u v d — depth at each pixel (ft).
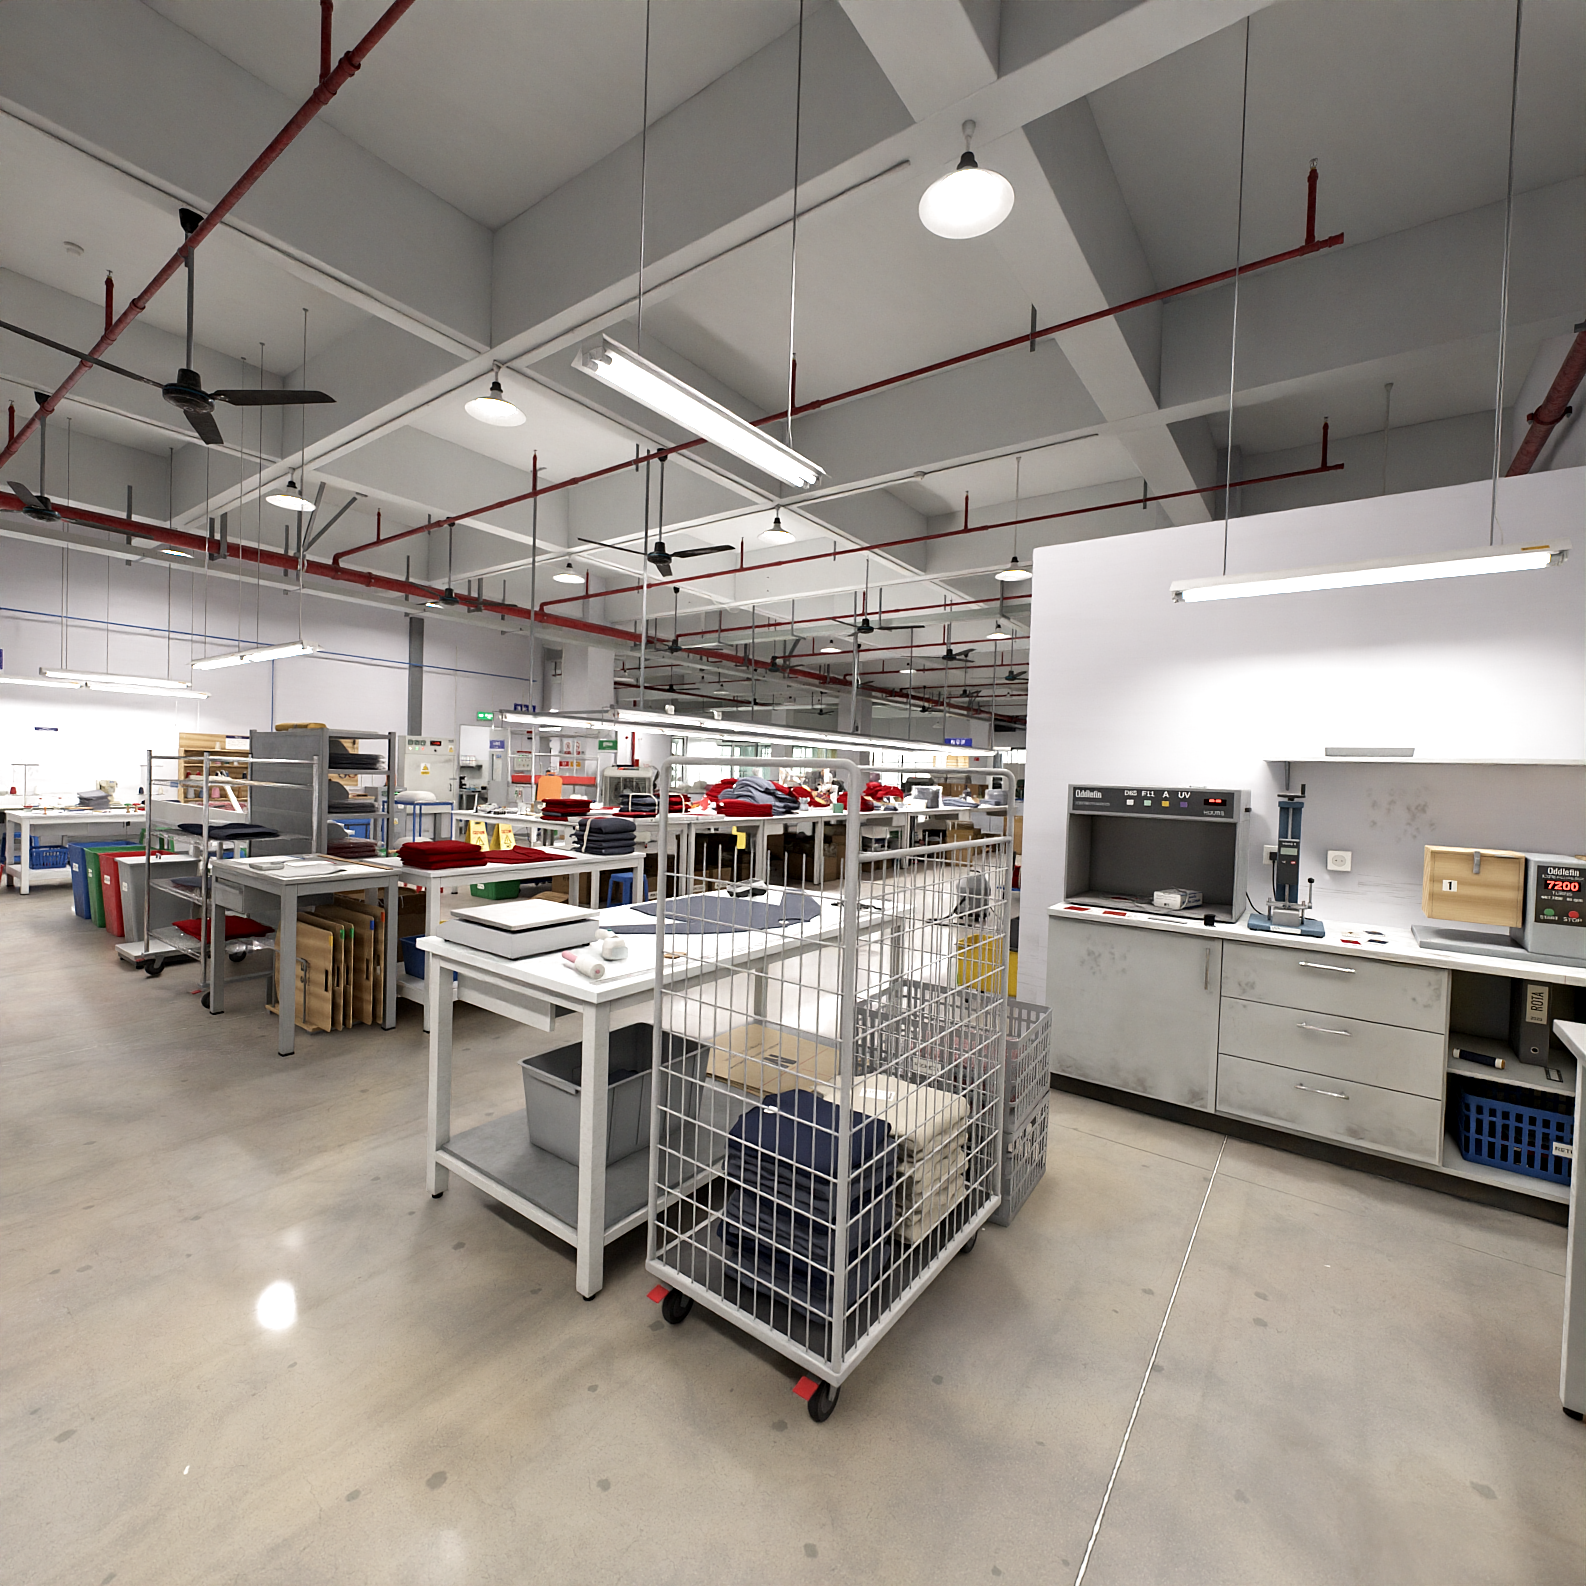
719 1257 5.933
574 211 14.402
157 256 17.102
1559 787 9.624
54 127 10.665
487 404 16.478
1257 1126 9.953
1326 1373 6.070
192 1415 5.355
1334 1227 8.102
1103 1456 5.258
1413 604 10.475
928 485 29.078
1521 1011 9.102
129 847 21.309
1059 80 9.458
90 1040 12.230
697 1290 6.040
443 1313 6.423
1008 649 50.775
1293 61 11.672
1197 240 15.566
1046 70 9.330
